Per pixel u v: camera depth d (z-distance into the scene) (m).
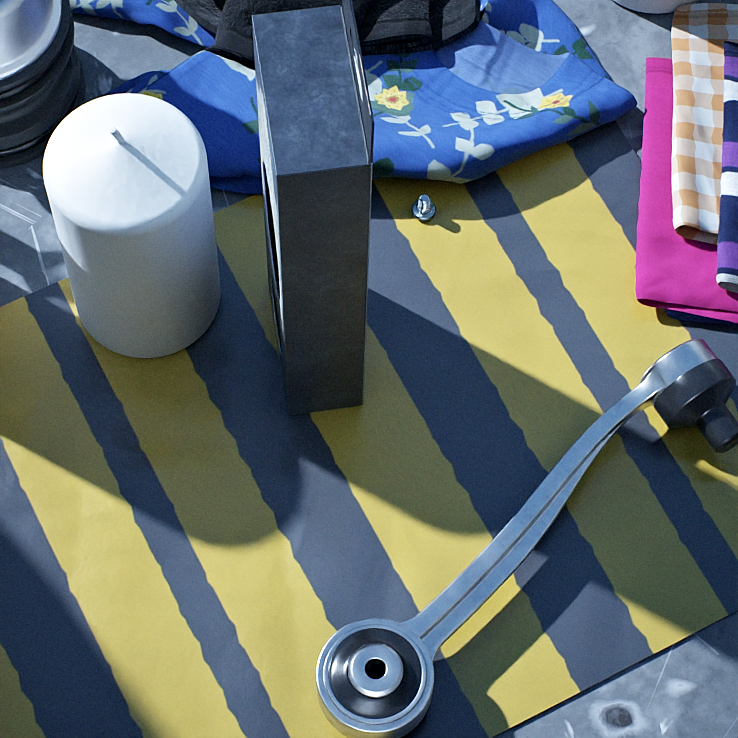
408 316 0.956
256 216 0.977
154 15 1.010
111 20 1.026
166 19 1.012
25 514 0.909
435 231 0.976
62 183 0.836
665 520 0.914
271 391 0.938
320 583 0.898
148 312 0.899
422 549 0.906
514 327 0.954
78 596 0.893
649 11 1.031
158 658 0.882
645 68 1.020
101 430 0.928
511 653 0.886
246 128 0.970
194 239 0.866
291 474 0.920
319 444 0.927
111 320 0.910
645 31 1.030
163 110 0.852
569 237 0.976
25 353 0.944
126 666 0.880
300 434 0.929
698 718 0.877
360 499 0.916
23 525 0.907
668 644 0.889
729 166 0.969
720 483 0.922
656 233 0.966
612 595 0.898
